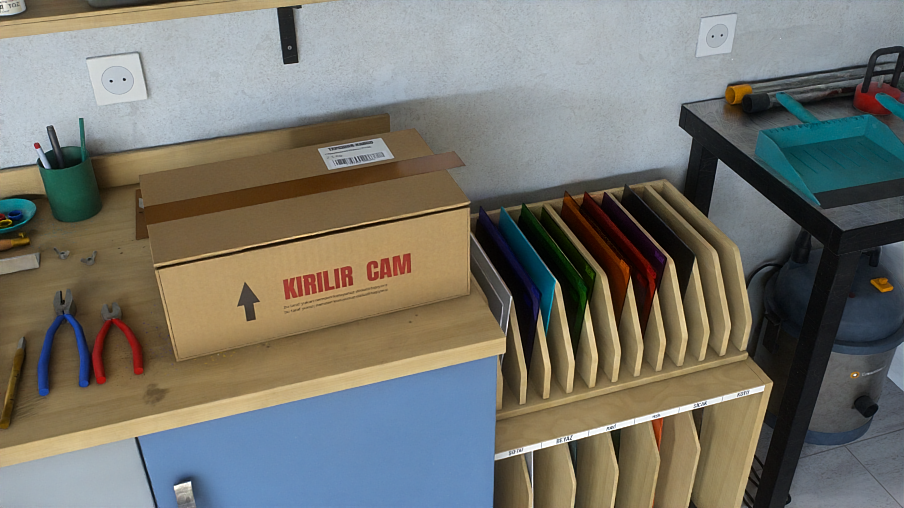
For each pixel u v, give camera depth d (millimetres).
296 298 1211
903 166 1658
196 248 1136
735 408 1762
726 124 1815
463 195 1240
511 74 1744
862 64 2015
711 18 1811
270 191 1251
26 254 1411
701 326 1645
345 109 1672
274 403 1167
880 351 2016
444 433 1337
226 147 1610
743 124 1815
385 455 1322
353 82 1649
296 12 1545
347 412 1251
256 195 1242
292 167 1309
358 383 1195
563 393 1610
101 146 1563
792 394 1752
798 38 1919
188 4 1296
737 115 1849
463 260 1278
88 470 1162
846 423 2155
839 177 1626
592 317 1662
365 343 1227
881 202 1561
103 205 1532
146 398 1140
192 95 1566
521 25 1695
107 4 1283
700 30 1819
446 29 1651
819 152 1707
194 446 1196
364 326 1257
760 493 1929
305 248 1173
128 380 1168
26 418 1112
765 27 1876
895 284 2055
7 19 1254
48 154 1481
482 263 1633
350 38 1601
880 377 2105
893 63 1988
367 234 1196
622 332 1656
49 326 1262
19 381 1168
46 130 1518
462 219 1238
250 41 1547
